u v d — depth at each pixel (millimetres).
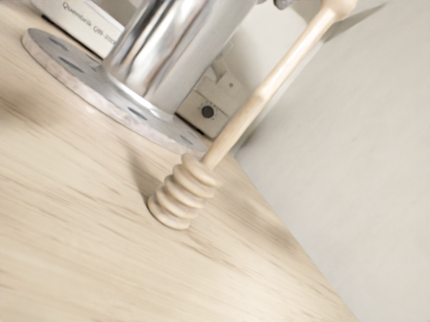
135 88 195
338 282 213
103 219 68
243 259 107
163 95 206
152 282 60
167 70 197
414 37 321
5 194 53
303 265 161
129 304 51
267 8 515
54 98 118
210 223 116
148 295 56
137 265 62
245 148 571
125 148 125
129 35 192
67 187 69
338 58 460
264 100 85
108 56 200
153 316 52
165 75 198
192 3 184
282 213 328
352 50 434
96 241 59
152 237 76
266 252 134
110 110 150
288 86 580
